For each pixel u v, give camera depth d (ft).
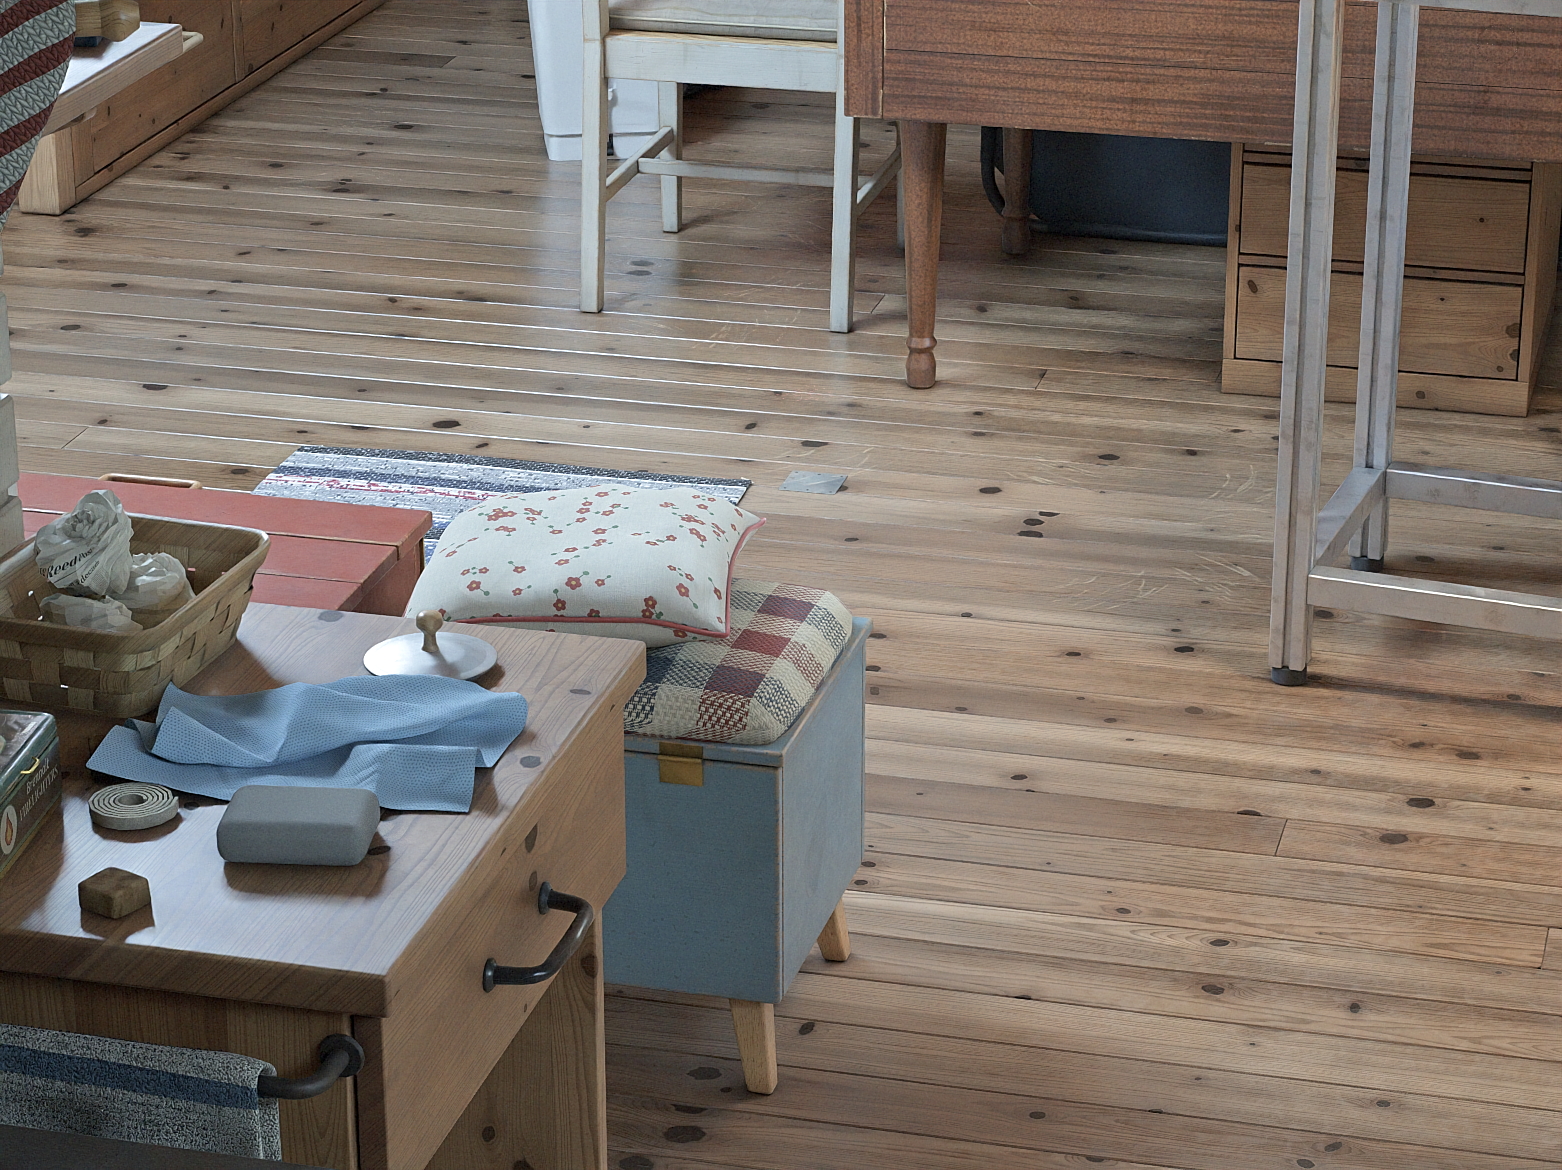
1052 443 17.318
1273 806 13.800
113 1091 7.273
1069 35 16.934
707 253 19.989
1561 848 13.489
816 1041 12.206
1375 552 15.806
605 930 11.789
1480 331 17.528
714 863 11.608
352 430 17.497
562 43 21.307
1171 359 18.396
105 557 8.461
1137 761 14.160
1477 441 17.332
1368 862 13.379
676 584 11.533
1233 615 15.449
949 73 17.132
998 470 16.997
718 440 17.362
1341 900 13.111
